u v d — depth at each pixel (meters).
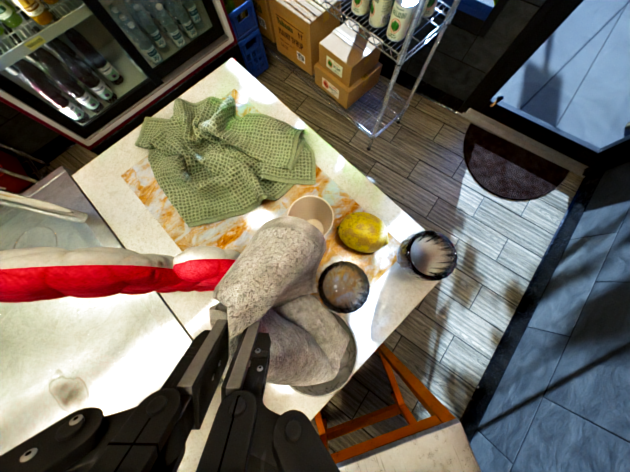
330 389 0.312
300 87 1.622
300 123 0.481
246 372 0.080
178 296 0.406
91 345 0.393
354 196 0.438
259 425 0.065
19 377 0.385
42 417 0.370
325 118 1.555
